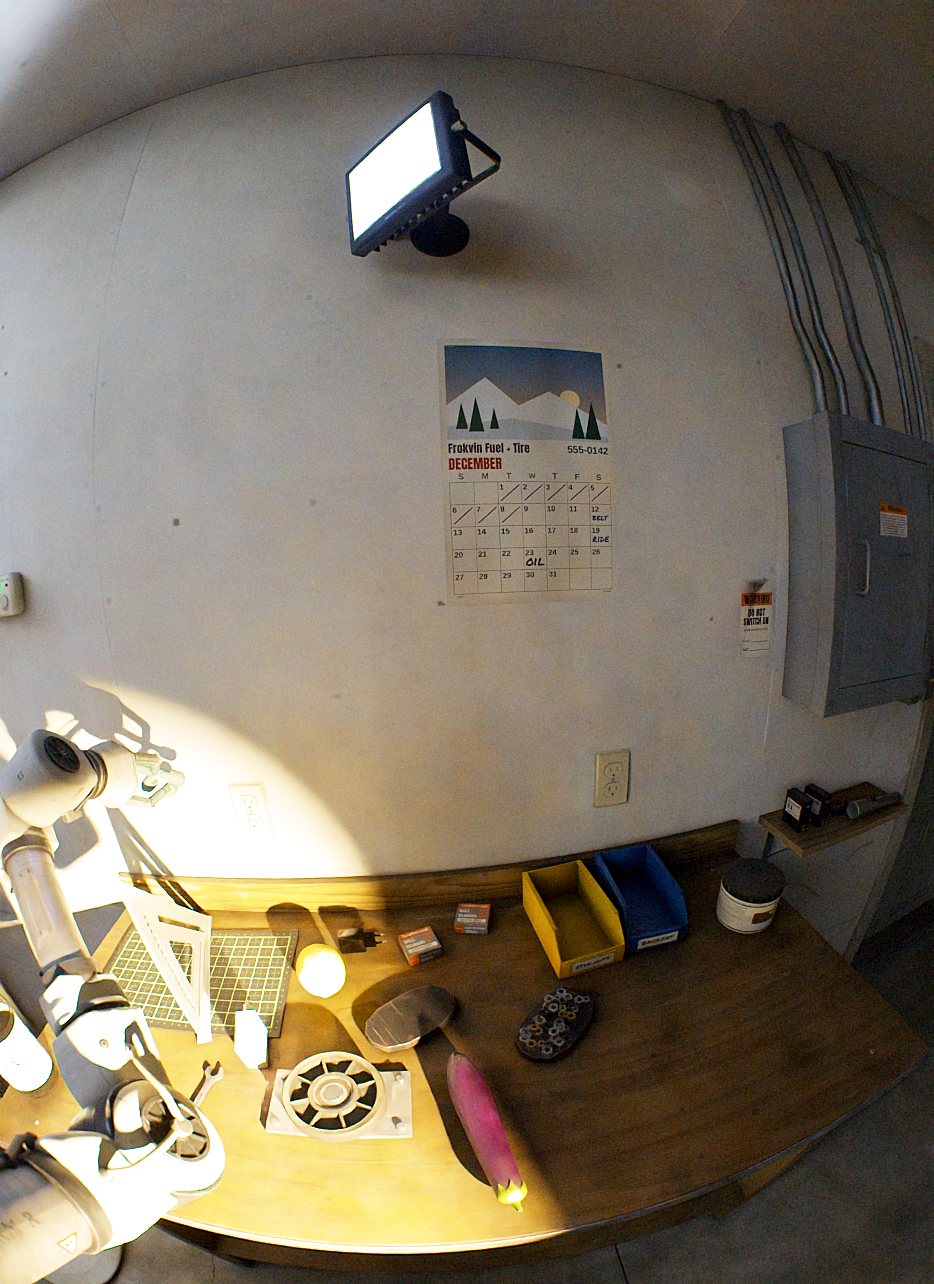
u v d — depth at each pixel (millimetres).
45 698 674
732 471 724
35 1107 259
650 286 640
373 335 623
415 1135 370
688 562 749
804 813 778
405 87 489
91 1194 84
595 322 649
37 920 260
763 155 550
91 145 407
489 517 700
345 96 482
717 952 610
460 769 781
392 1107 404
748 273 643
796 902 973
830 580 658
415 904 805
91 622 661
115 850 749
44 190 418
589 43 408
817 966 519
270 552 677
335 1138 337
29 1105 256
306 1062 437
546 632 748
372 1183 301
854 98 304
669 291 644
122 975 558
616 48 411
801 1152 387
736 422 706
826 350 658
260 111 468
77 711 687
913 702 831
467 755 777
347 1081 418
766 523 750
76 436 590
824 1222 353
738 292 651
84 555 637
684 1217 455
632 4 266
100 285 527
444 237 581
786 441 710
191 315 575
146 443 614
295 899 780
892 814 759
